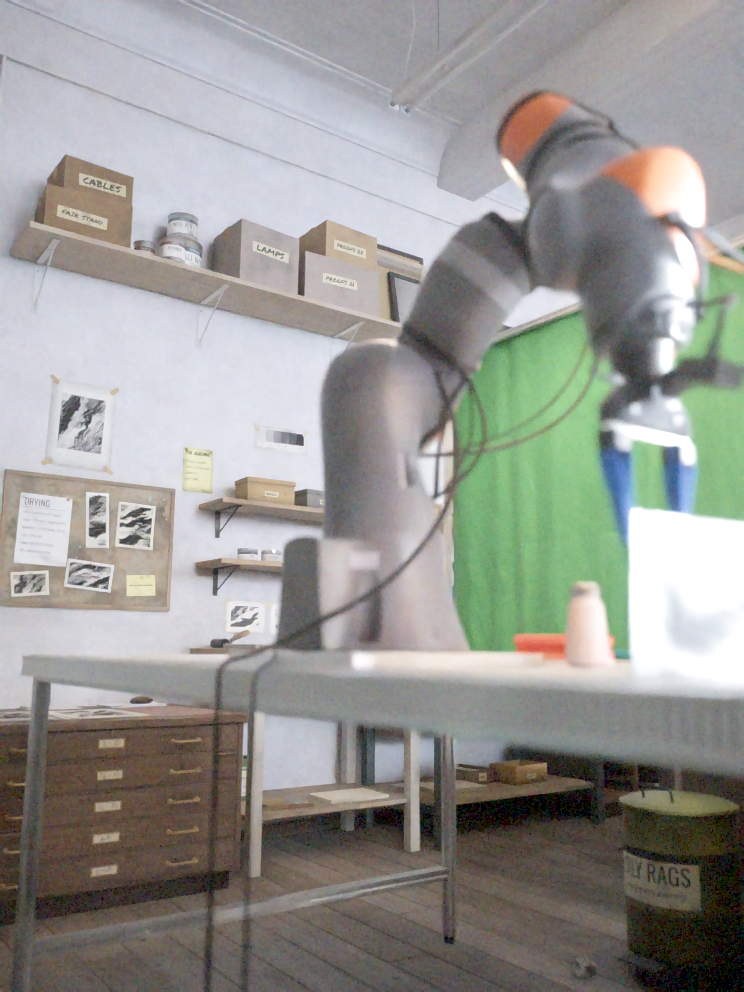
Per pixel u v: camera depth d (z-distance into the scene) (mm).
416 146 5089
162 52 4204
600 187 825
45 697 1999
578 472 2449
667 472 849
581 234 822
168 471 3967
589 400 2446
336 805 3606
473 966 2405
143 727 3001
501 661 1121
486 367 2810
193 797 3079
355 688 906
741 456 2031
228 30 4278
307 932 2678
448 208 5234
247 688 1094
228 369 4216
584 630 1121
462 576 2780
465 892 3133
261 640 4127
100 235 3602
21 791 2755
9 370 3616
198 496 4036
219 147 4353
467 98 4834
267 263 4070
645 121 5029
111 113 4037
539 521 2554
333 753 4274
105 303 3898
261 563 3877
